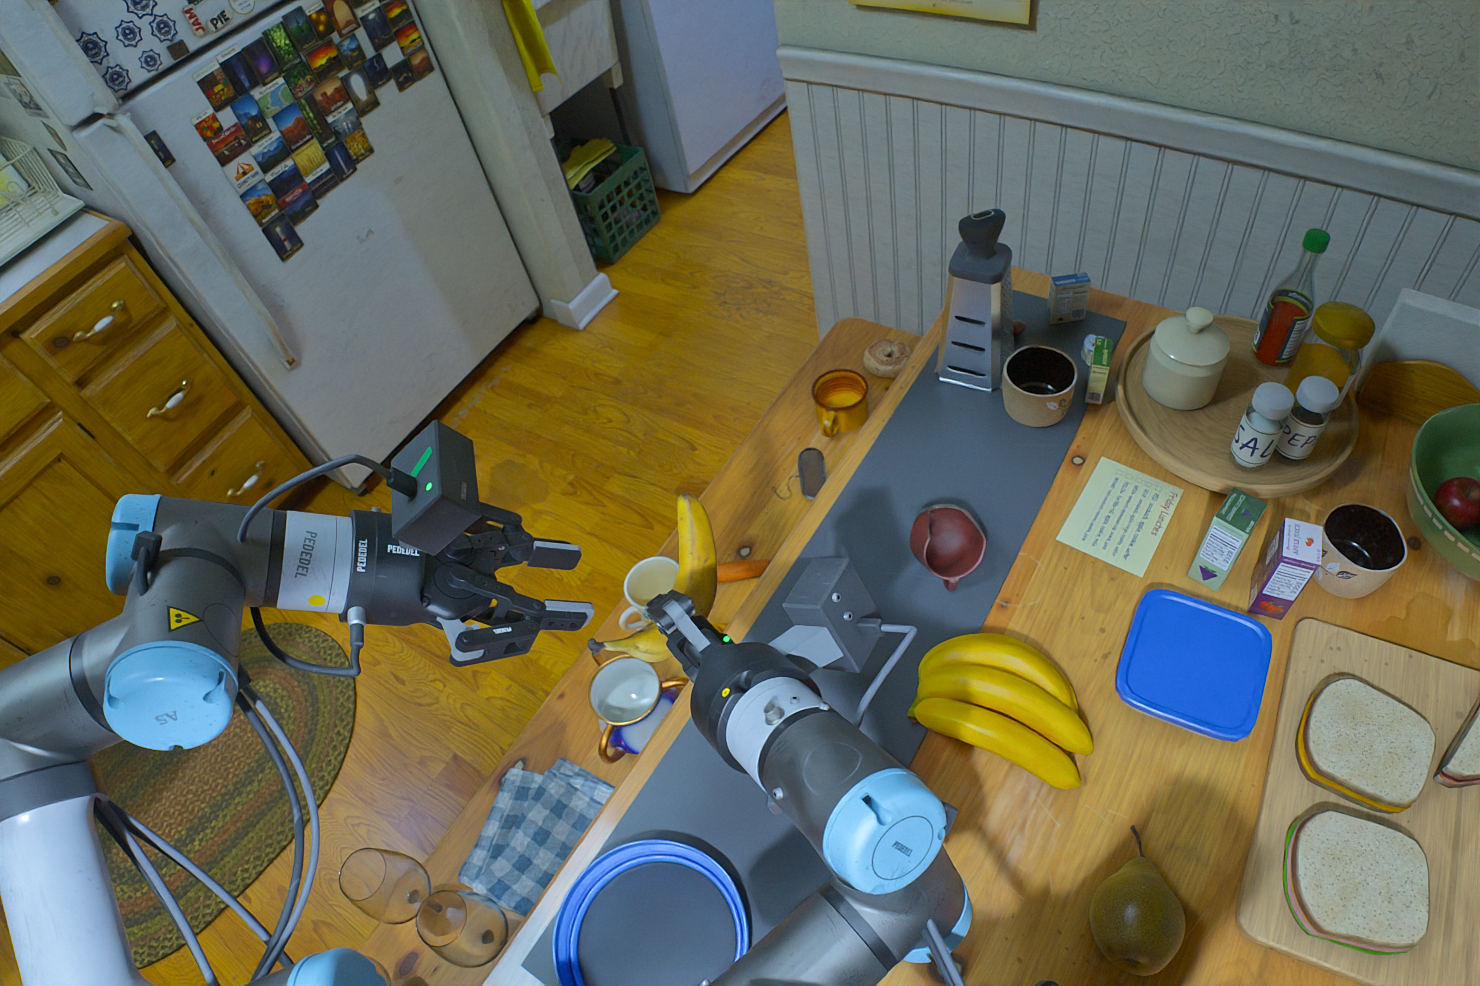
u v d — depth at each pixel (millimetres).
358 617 497
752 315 2390
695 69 2547
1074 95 1149
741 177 2857
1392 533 807
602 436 2185
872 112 1380
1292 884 643
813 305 2378
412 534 476
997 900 712
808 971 426
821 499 1014
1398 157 965
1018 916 700
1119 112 1132
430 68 1845
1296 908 633
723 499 1421
